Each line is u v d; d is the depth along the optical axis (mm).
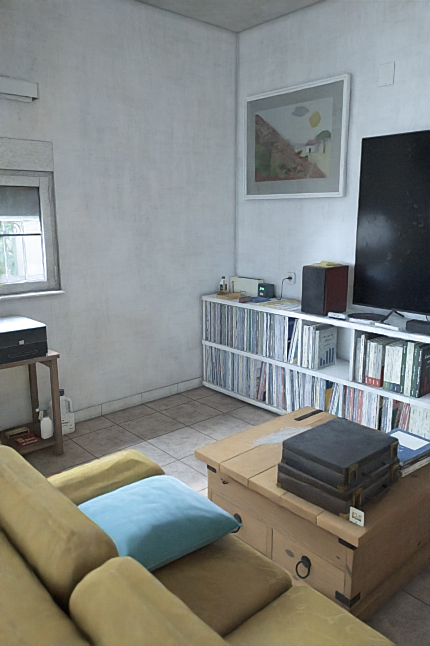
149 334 3777
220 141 3935
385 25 3010
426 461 2065
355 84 3208
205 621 1294
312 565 1826
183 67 3605
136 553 1388
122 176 3421
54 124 3063
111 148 3335
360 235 3161
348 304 3481
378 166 3006
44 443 2939
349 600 1715
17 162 2951
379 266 3094
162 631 781
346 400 3153
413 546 1994
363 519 1653
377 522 1682
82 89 3143
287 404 3533
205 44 3699
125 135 3388
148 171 3550
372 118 3155
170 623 801
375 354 2959
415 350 2767
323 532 1761
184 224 3831
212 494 2215
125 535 1439
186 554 1492
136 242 3576
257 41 3744
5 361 2667
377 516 1715
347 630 1259
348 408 3156
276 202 3829
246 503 2049
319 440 1870
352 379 3094
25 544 1060
